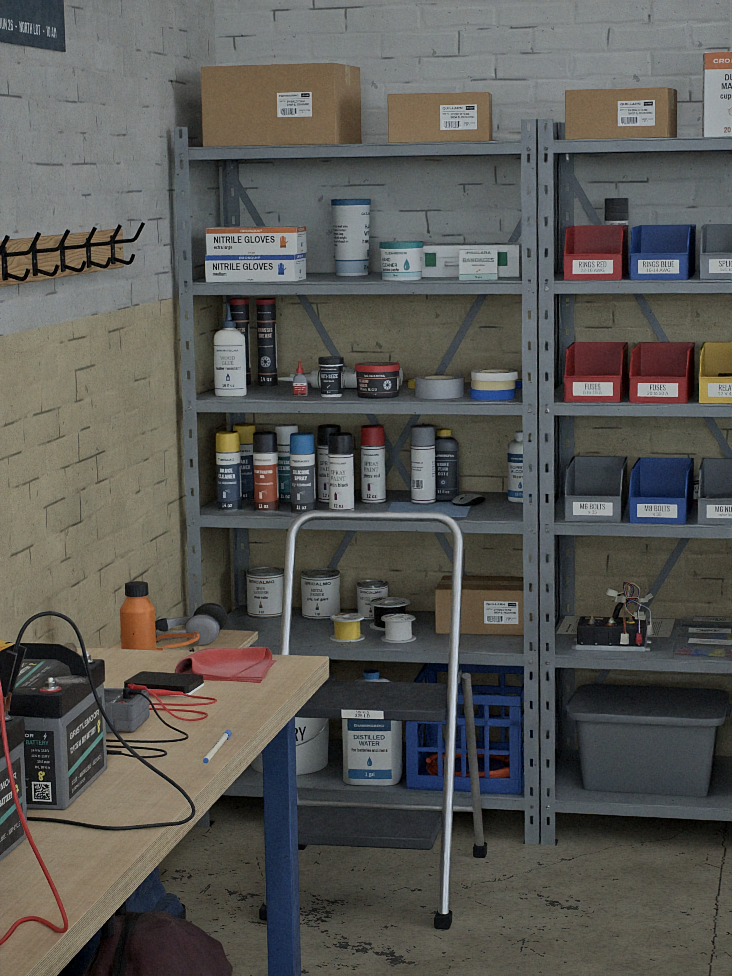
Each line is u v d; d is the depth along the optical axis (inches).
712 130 186.87
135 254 187.18
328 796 203.02
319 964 170.01
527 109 205.74
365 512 187.50
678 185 203.76
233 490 202.57
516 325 209.56
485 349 210.66
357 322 213.11
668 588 210.61
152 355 192.61
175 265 199.26
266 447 200.92
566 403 191.47
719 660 192.47
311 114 193.83
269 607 213.68
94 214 176.10
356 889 187.54
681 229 197.33
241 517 200.22
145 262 190.08
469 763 189.55
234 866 194.30
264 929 178.05
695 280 187.06
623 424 208.84
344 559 217.63
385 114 208.92
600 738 198.95
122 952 128.21
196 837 202.95
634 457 209.15
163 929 130.22
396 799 201.53
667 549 209.97
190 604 202.73
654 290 187.99
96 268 174.56
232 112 195.75
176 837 104.84
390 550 216.37
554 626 195.09
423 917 180.25
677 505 191.21
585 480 203.74
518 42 204.85
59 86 167.28
